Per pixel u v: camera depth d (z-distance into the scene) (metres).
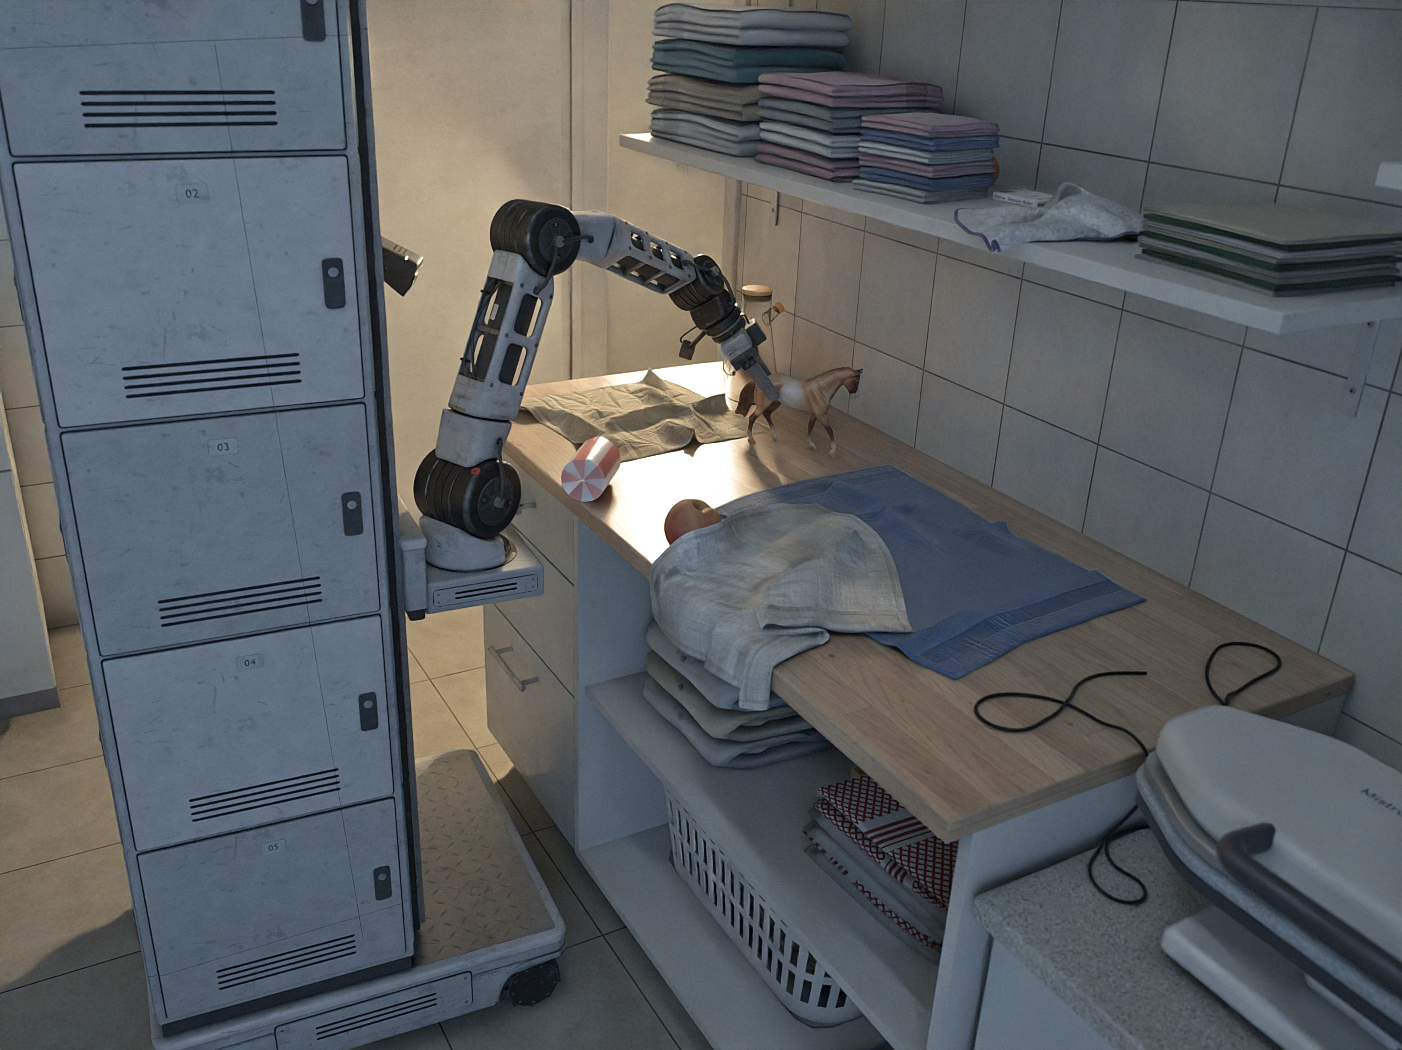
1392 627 1.435
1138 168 1.642
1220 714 1.220
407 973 1.912
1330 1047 1.021
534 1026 2.030
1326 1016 1.053
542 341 3.425
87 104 1.283
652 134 2.264
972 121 1.686
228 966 1.766
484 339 1.770
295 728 1.665
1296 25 1.413
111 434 1.420
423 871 2.129
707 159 2.029
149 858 1.648
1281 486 1.533
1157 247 1.350
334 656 1.649
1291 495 1.523
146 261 1.366
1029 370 1.883
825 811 1.699
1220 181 1.536
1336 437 1.457
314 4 1.336
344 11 1.357
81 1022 2.000
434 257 3.174
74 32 1.254
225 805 1.665
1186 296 1.252
